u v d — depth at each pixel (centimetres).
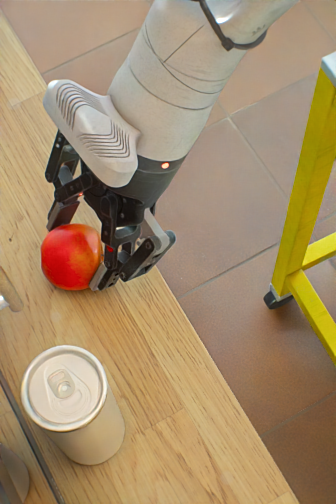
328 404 159.8
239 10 49.2
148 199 62.0
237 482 66.5
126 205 63.2
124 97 56.0
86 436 56.6
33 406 54.3
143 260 63.5
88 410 53.9
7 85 83.2
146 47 53.4
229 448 67.6
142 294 73.5
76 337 72.0
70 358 55.4
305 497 152.8
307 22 198.1
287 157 182.9
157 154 57.8
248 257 173.2
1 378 65.8
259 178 180.9
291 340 165.4
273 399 160.6
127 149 54.8
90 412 54.1
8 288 62.0
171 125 55.9
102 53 196.1
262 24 49.6
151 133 56.3
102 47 196.9
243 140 185.0
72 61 195.5
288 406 159.9
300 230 131.5
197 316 168.1
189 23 51.2
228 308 168.6
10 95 82.7
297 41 195.8
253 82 191.4
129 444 68.0
